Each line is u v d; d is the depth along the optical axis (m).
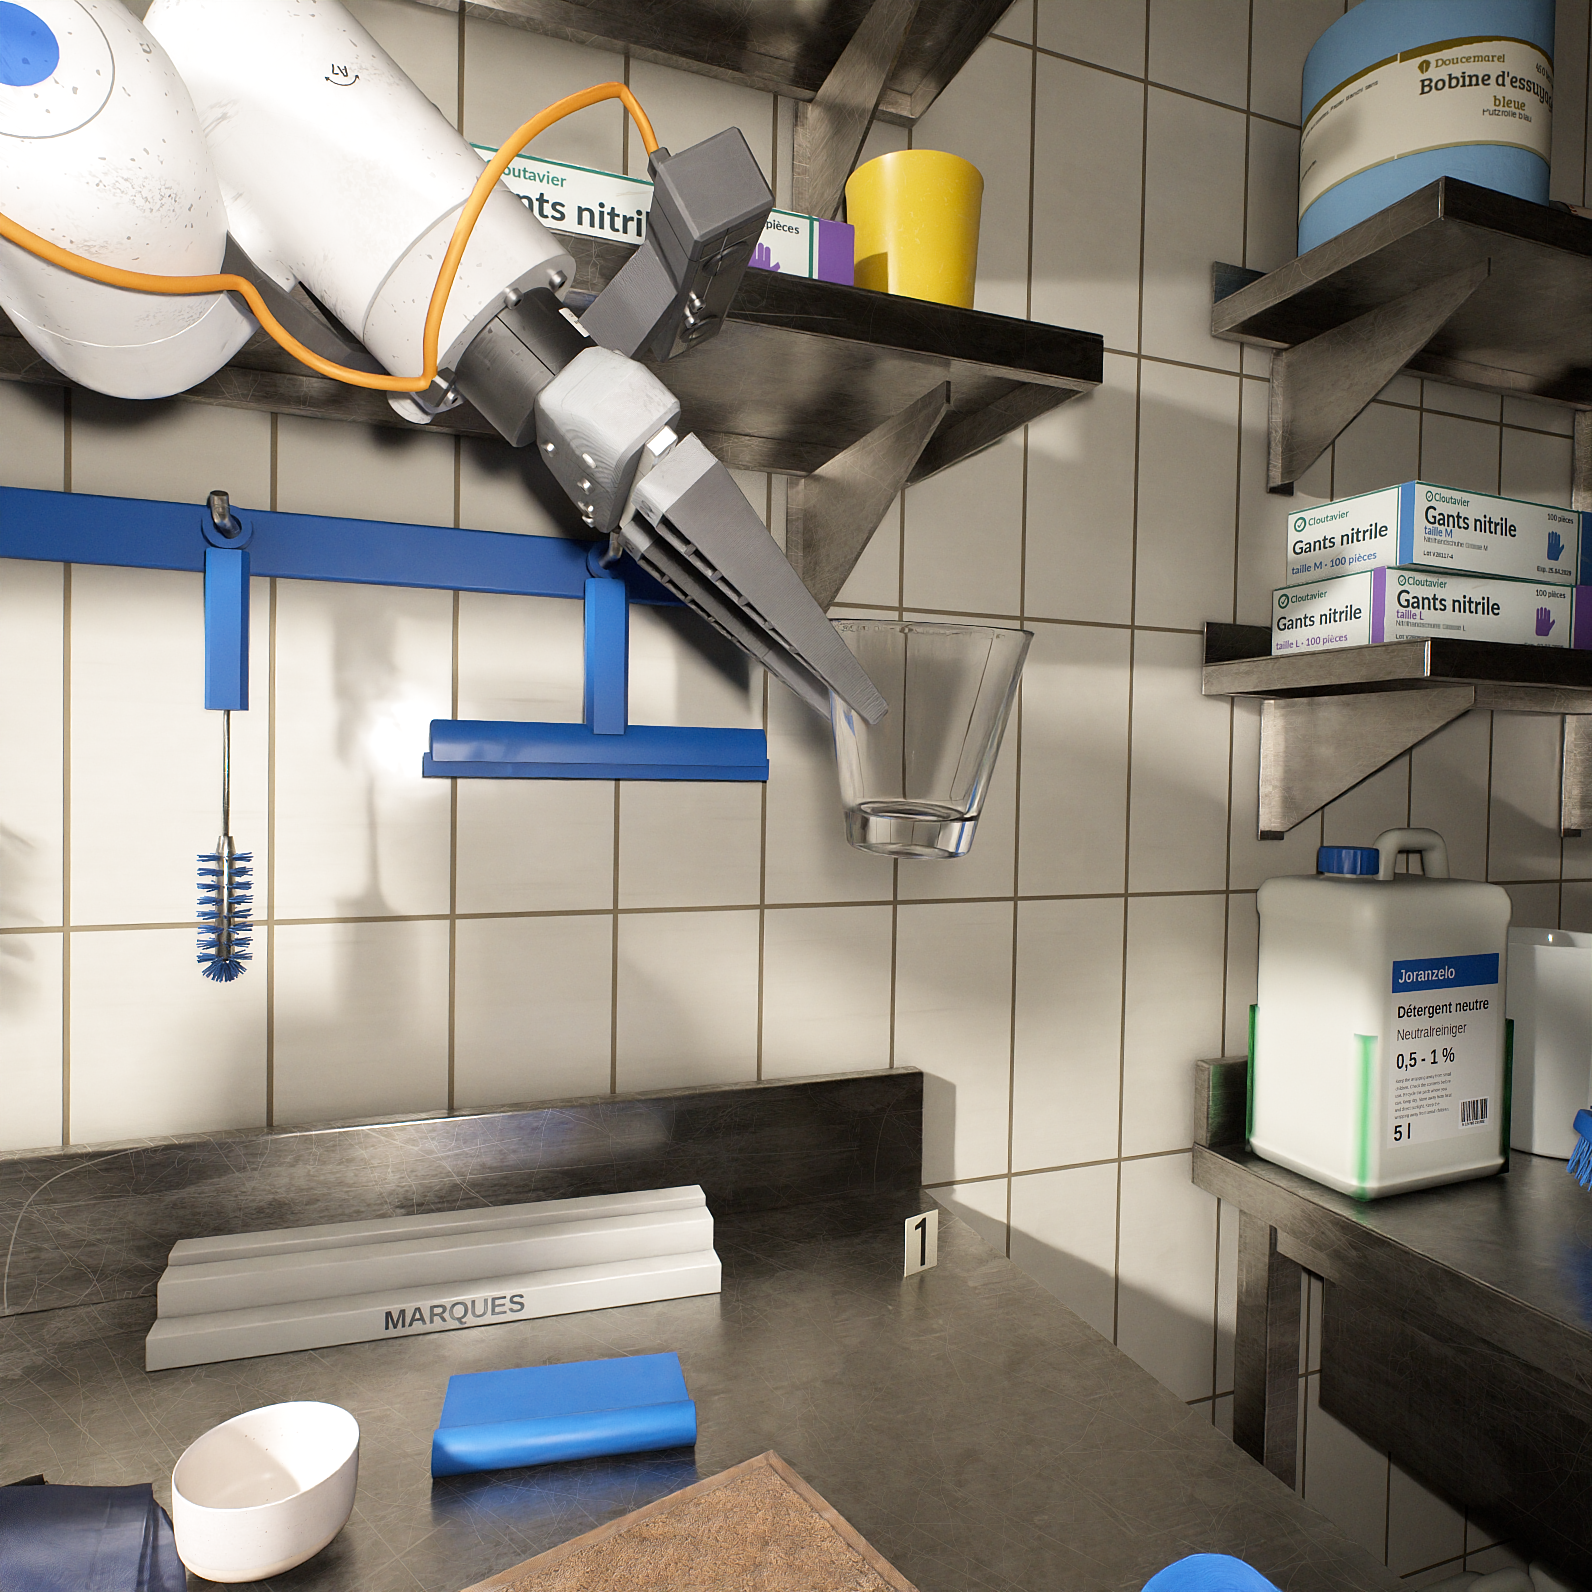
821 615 0.369
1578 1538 0.767
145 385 0.361
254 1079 0.730
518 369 0.359
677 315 0.396
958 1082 0.928
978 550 0.920
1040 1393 0.600
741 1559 0.465
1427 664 0.787
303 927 0.738
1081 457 0.955
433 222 0.337
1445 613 0.873
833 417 0.791
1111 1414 0.582
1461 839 1.141
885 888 0.897
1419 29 0.848
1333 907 0.896
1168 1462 0.542
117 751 0.696
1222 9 0.997
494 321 0.355
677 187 0.328
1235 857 1.031
